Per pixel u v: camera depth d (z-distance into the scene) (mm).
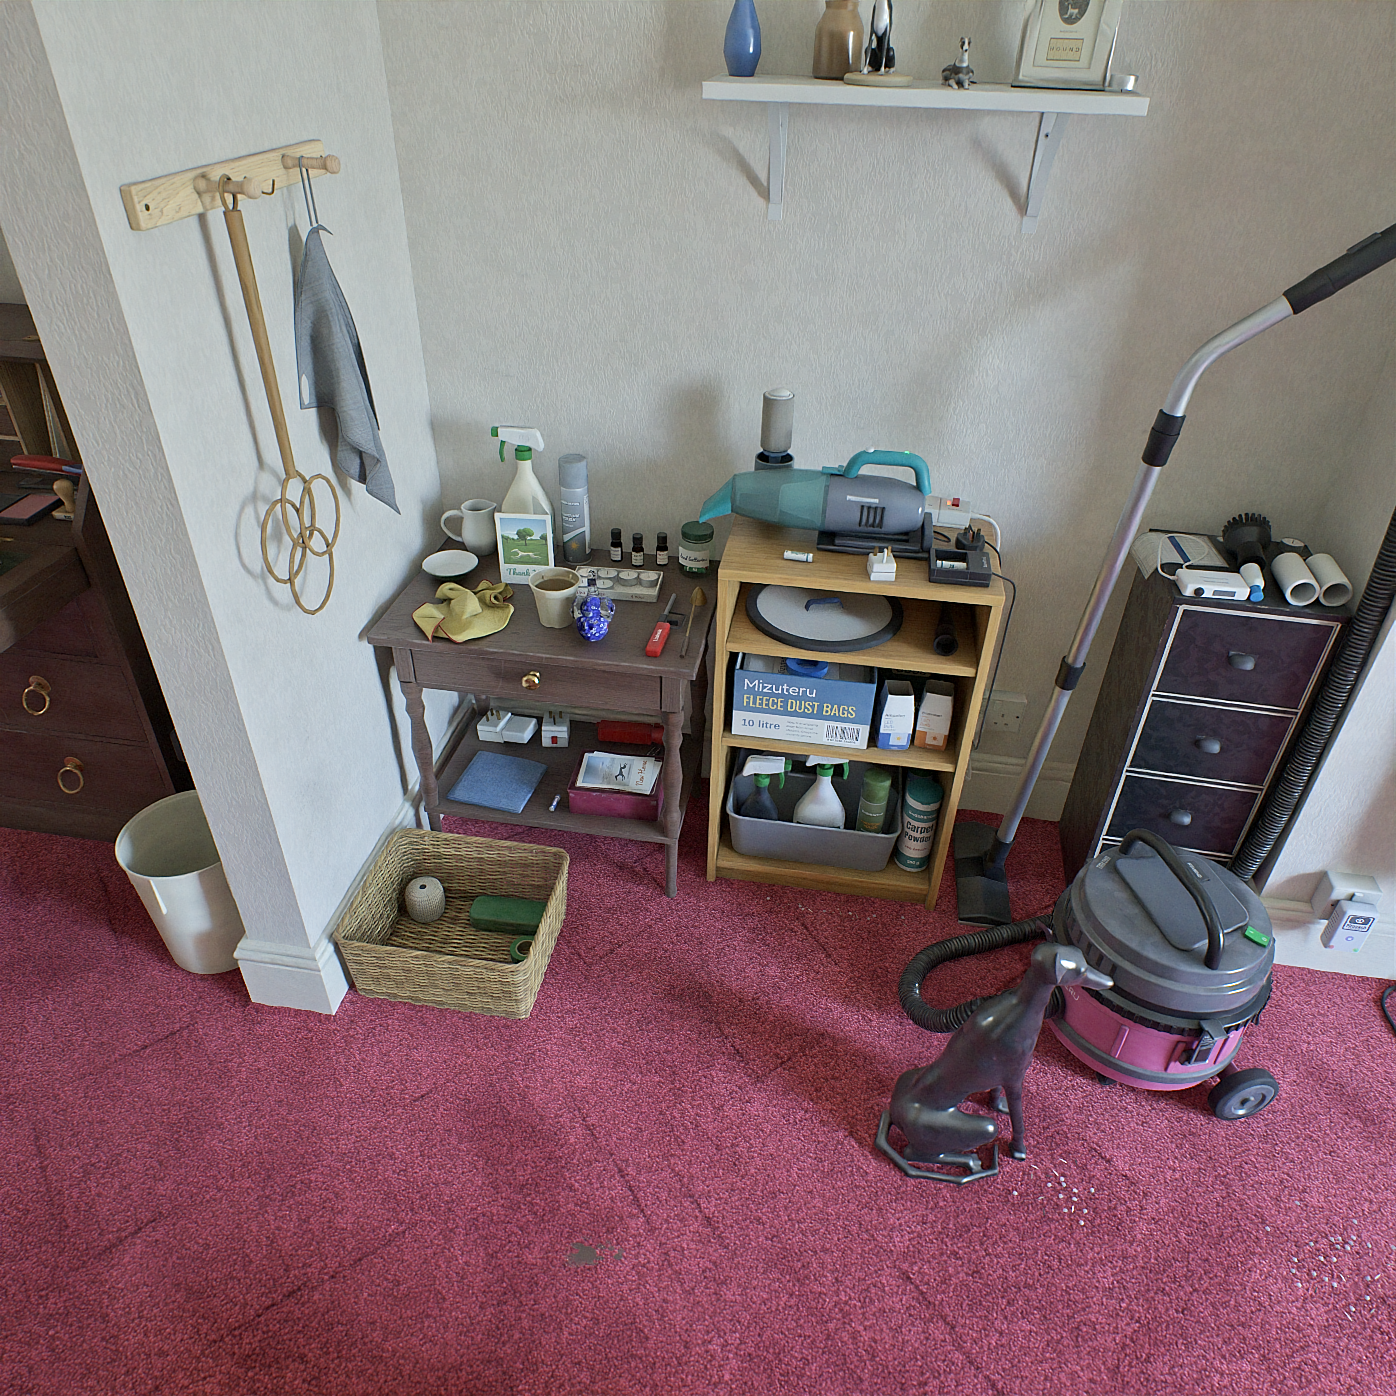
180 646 1425
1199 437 1806
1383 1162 1659
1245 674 1724
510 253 1821
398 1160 1627
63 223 1104
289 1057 1779
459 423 2026
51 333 1182
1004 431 1857
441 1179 1603
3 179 1088
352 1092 1725
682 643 1780
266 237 1408
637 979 1934
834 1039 1832
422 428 1994
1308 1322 1455
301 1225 1539
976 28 1522
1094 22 1413
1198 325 1703
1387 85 1480
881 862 2080
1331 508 1816
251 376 1410
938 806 2009
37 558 1721
